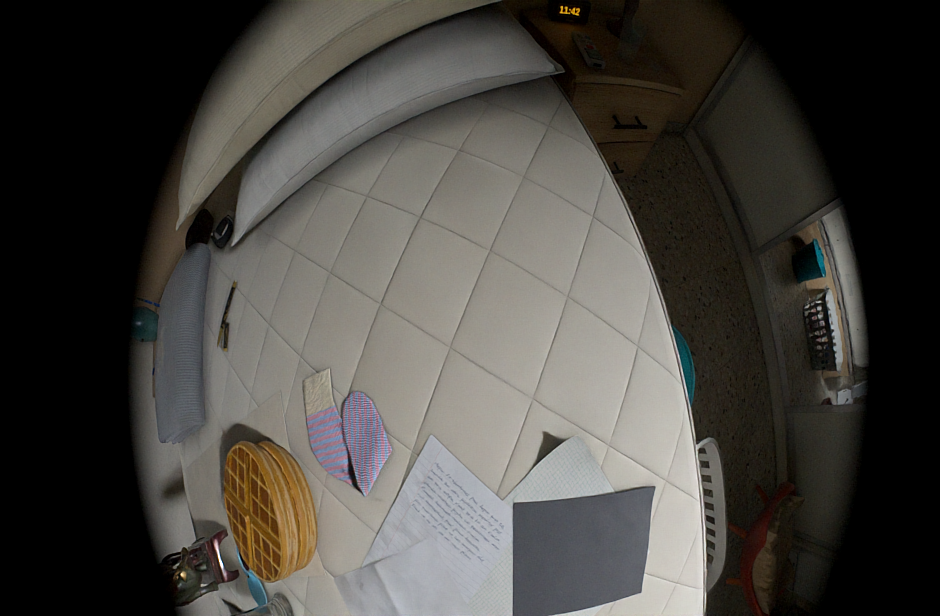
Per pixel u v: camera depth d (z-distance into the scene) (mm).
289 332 287
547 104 314
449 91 263
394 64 207
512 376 283
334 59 143
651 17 381
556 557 266
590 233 296
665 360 284
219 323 290
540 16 387
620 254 294
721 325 877
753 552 597
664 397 281
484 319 287
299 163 239
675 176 934
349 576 263
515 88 317
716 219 921
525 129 309
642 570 264
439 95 264
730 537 802
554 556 266
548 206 298
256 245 300
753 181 650
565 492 272
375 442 266
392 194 301
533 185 301
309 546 244
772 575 485
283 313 289
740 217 822
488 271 291
